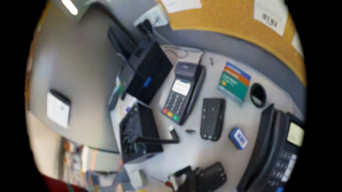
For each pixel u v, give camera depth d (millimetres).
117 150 1050
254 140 115
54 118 244
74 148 1996
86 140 647
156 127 305
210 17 174
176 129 265
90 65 521
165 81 367
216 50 281
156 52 284
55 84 255
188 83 247
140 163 292
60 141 1265
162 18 275
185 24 267
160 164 248
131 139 254
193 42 345
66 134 412
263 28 60
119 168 1229
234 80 165
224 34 194
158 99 349
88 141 671
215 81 240
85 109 587
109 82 714
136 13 377
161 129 297
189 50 336
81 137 588
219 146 174
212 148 183
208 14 170
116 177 1353
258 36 88
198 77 249
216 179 123
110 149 952
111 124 869
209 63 272
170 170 222
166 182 194
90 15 335
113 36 350
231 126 172
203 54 300
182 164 211
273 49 60
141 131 231
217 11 141
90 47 464
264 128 84
